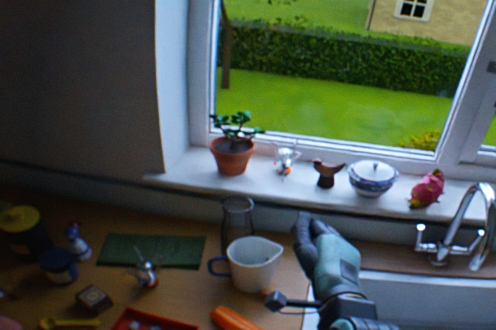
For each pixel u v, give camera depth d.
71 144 0.949
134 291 0.806
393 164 1.194
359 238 1.098
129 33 0.789
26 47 0.790
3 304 0.663
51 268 0.720
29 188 0.999
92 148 0.957
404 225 1.071
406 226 1.073
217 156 0.993
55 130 0.924
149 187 1.032
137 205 1.029
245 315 0.819
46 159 0.977
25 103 0.875
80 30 0.777
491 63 1.005
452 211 1.075
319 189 1.067
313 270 0.552
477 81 1.046
